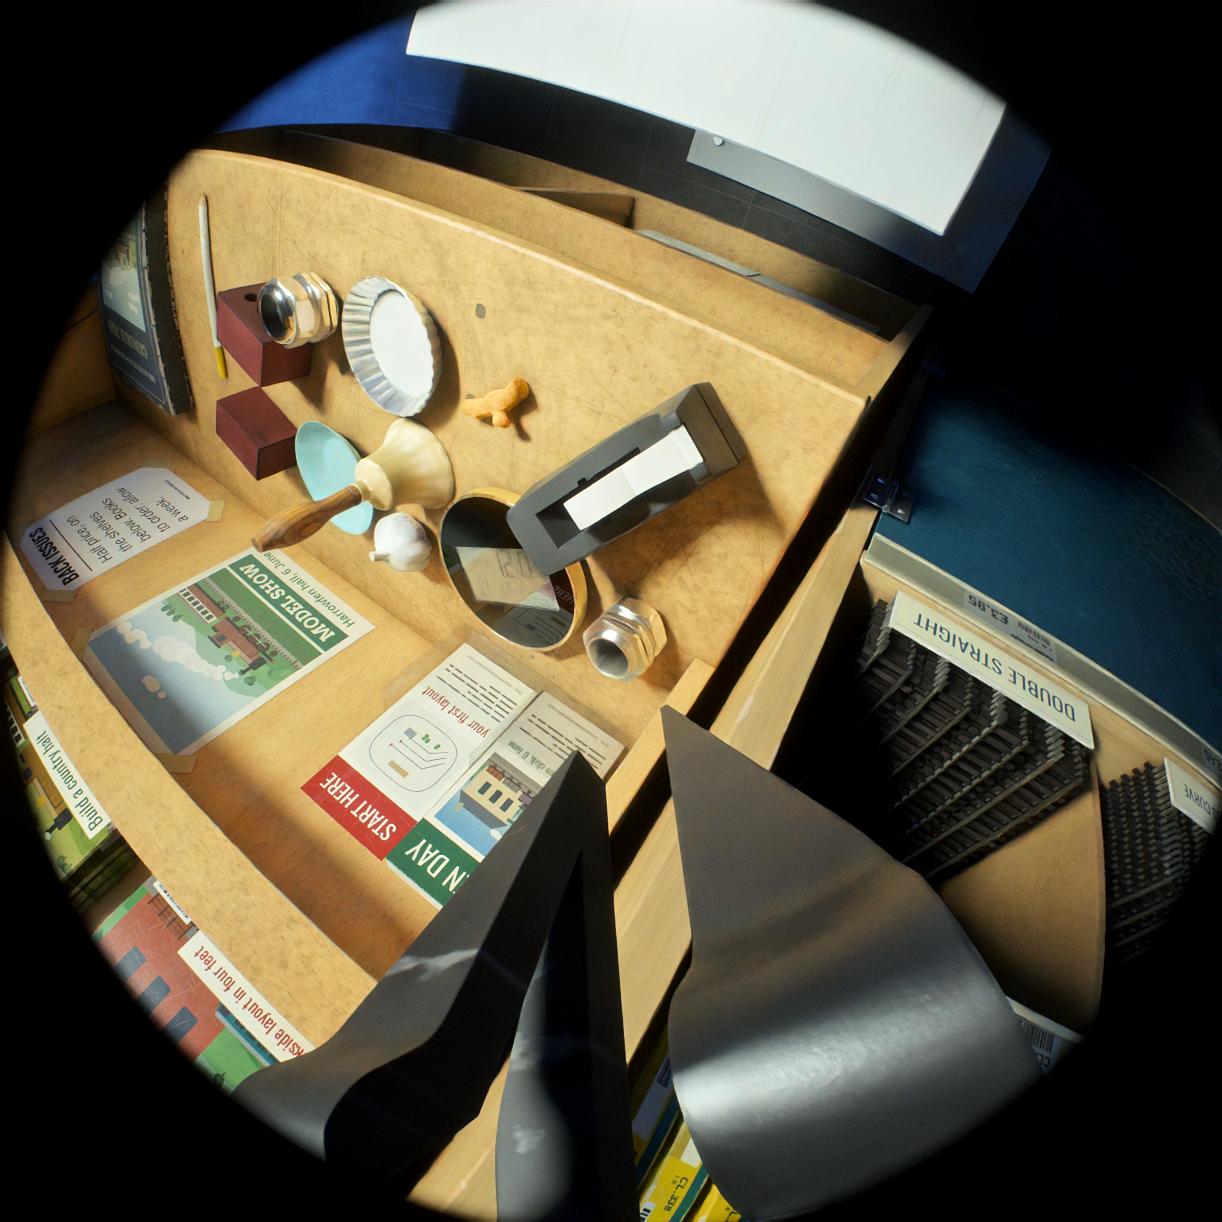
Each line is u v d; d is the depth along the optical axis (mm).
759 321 595
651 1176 117
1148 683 295
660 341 310
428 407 433
